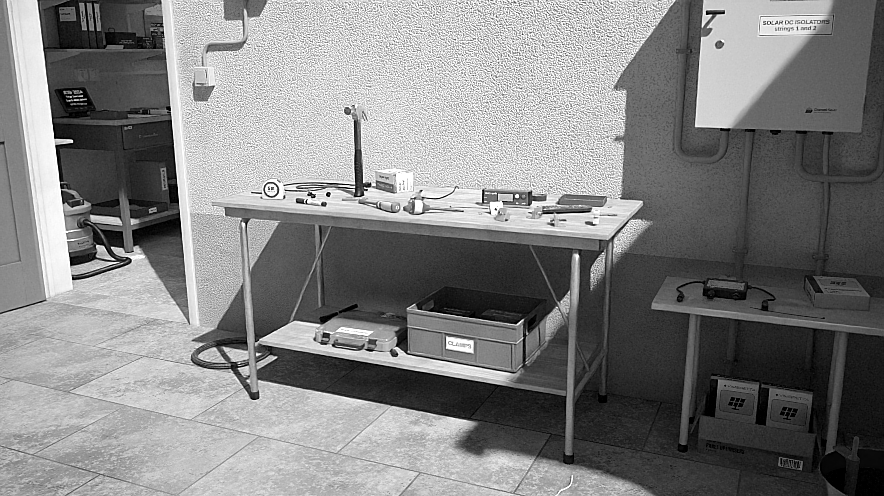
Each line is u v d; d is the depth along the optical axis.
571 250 2.881
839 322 2.209
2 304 3.905
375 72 3.043
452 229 2.425
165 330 3.658
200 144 3.472
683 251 2.716
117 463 2.462
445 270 3.113
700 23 2.531
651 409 2.810
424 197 2.721
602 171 2.769
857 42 2.191
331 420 2.744
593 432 2.643
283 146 3.295
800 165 2.449
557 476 2.369
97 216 5.278
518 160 2.887
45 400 2.918
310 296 3.413
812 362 2.624
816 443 2.554
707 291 2.447
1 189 3.846
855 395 2.592
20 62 3.877
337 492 2.292
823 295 2.328
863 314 2.275
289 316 3.485
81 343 3.499
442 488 2.309
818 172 2.487
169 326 3.712
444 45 2.903
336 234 3.285
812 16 2.222
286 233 3.389
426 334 2.671
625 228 2.781
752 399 2.533
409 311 2.676
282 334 2.933
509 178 2.917
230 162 3.427
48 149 4.086
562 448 2.537
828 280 2.458
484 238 2.388
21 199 3.925
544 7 2.723
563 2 2.693
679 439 2.514
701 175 2.635
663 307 2.388
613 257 2.822
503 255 2.996
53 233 4.162
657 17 2.580
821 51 2.233
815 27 2.225
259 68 3.257
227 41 3.271
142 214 5.239
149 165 5.556
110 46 5.241
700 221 2.670
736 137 2.563
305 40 3.138
